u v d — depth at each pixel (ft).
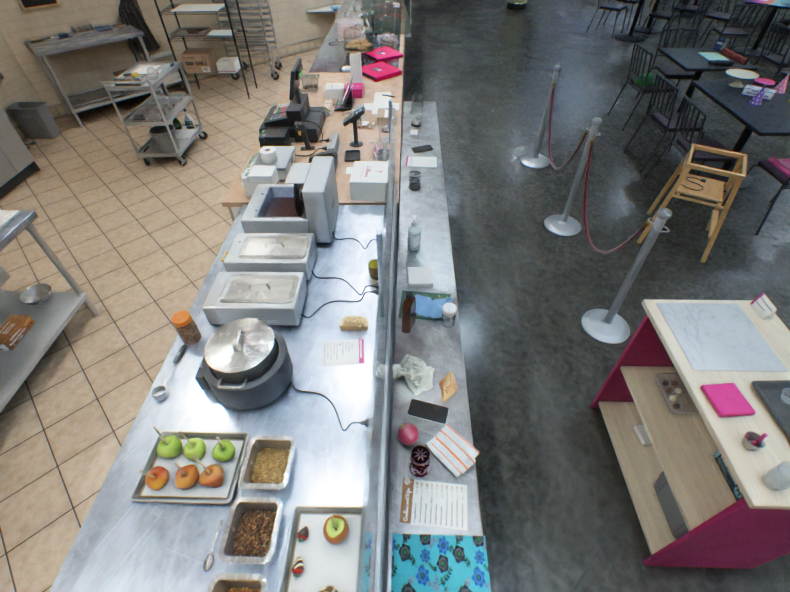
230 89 20.975
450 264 7.288
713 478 5.999
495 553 6.640
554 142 16.455
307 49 25.170
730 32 21.411
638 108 18.621
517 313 10.195
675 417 6.667
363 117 11.293
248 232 7.297
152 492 4.507
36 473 7.636
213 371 4.986
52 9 16.951
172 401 5.293
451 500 4.568
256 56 21.105
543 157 15.368
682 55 16.121
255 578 3.774
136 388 8.866
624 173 14.731
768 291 10.592
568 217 12.740
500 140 16.643
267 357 4.931
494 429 8.103
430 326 6.310
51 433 8.179
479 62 23.313
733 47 24.531
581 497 7.209
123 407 8.555
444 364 5.824
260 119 18.386
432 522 4.418
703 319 6.100
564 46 25.142
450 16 30.601
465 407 5.356
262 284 5.998
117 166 15.616
